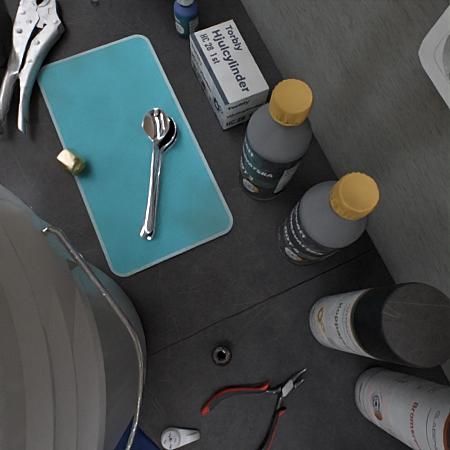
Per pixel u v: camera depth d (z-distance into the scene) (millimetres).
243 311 467
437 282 405
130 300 456
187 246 479
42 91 521
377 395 392
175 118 522
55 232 177
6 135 507
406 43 312
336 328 368
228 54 475
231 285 474
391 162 395
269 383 440
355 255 491
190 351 452
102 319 263
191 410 437
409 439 330
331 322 381
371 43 351
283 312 469
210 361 451
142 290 467
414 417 319
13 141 505
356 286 481
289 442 434
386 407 368
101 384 186
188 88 538
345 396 449
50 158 502
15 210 166
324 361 457
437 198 352
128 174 498
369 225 492
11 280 137
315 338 462
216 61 472
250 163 409
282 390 439
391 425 360
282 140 357
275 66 553
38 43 520
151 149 509
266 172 404
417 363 269
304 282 479
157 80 534
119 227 481
